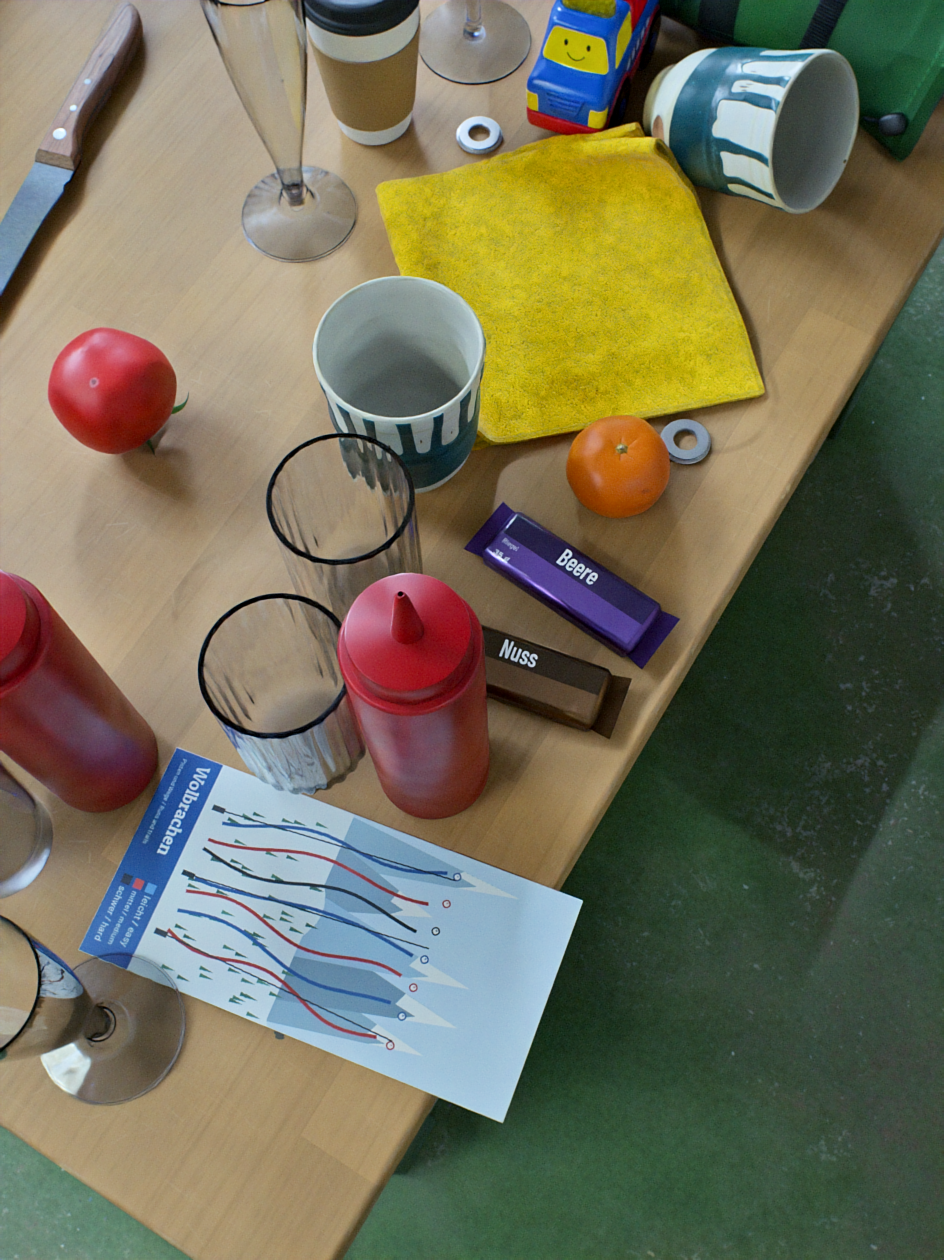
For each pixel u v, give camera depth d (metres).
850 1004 1.346
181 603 0.685
